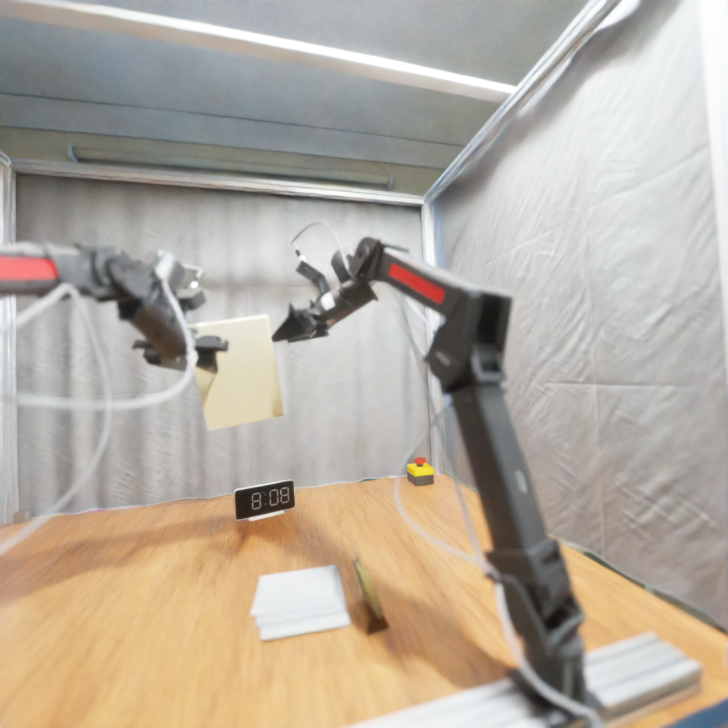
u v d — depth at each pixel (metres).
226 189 1.121
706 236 0.484
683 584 0.533
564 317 0.737
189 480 1.094
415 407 1.299
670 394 0.547
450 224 1.186
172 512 0.984
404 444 1.257
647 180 0.568
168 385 1.079
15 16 0.578
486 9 1.183
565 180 0.721
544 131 0.772
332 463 1.200
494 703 0.355
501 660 0.444
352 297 0.624
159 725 0.372
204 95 1.511
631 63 0.582
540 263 0.795
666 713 0.362
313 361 1.184
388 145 1.880
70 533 0.862
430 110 1.656
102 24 0.603
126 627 0.526
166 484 1.069
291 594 0.584
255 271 1.153
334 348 1.219
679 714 0.360
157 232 1.079
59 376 1.005
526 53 1.359
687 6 0.491
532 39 1.299
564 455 0.743
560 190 0.736
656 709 0.363
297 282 1.187
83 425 1.012
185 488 1.093
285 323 0.615
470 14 1.199
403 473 1.253
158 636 0.506
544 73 0.712
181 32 0.626
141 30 0.618
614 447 0.626
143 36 0.630
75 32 1.197
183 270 0.548
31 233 0.992
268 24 1.209
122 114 1.575
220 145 1.716
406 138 1.855
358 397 1.227
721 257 0.434
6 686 0.422
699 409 0.507
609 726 0.346
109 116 1.573
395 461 1.256
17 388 0.971
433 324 1.272
